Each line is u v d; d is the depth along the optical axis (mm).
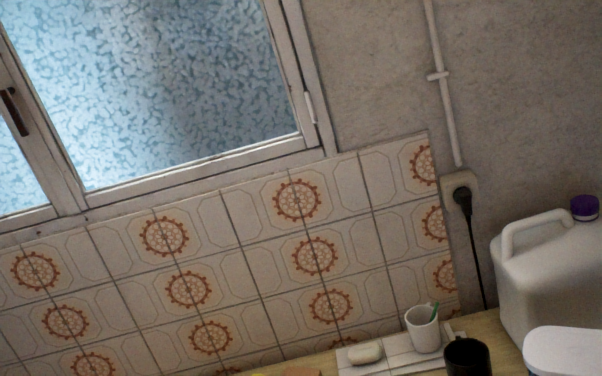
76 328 1389
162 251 1309
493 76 1186
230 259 1331
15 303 1346
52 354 1420
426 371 1294
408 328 1311
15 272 1309
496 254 1226
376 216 1303
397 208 1298
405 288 1399
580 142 1267
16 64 1114
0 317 1360
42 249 1286
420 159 1248
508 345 1298
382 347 1377
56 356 1423
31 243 1278
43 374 1446
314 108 1185
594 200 1159
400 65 1164
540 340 1020
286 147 1222
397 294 1406
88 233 1279
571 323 1180
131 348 1427
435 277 1390
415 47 1149
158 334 1413
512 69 1182
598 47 1174
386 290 1398
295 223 1298
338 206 1286
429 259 1365
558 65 1185
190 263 1328
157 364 1458
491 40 1153
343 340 1459
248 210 1276
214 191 1251
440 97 1199
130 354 1435
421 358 1314
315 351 1469
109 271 1325
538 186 1309
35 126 1162
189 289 1361
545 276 1122
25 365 1430
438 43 1131
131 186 1239
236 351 1452
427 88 1189
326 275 1367
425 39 1144
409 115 1212
